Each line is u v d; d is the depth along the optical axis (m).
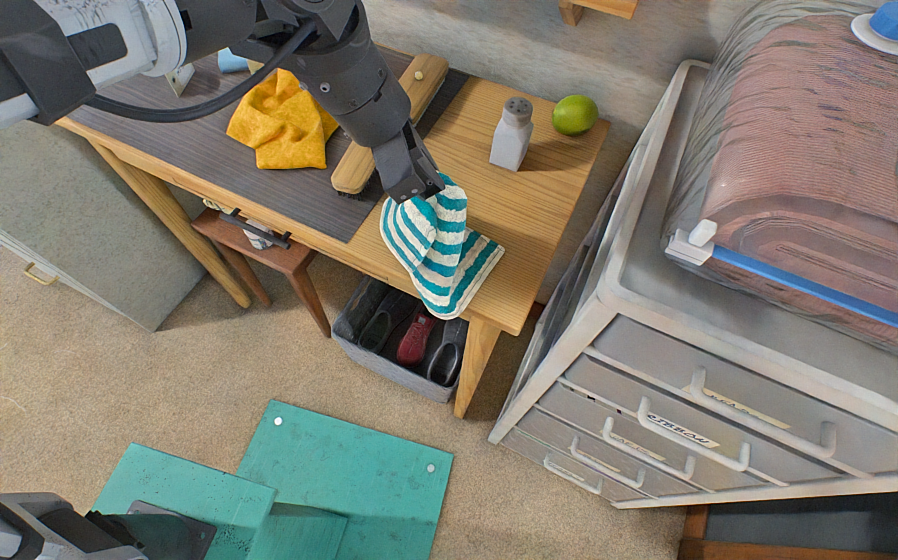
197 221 0.980
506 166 0.651
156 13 0.182
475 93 0.738
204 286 1.391
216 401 1.216
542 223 0.607
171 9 0.185
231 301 1.368
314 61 0.269
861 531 0.662
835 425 0.408
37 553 0.242
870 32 0.383
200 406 1.208
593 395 0.620
